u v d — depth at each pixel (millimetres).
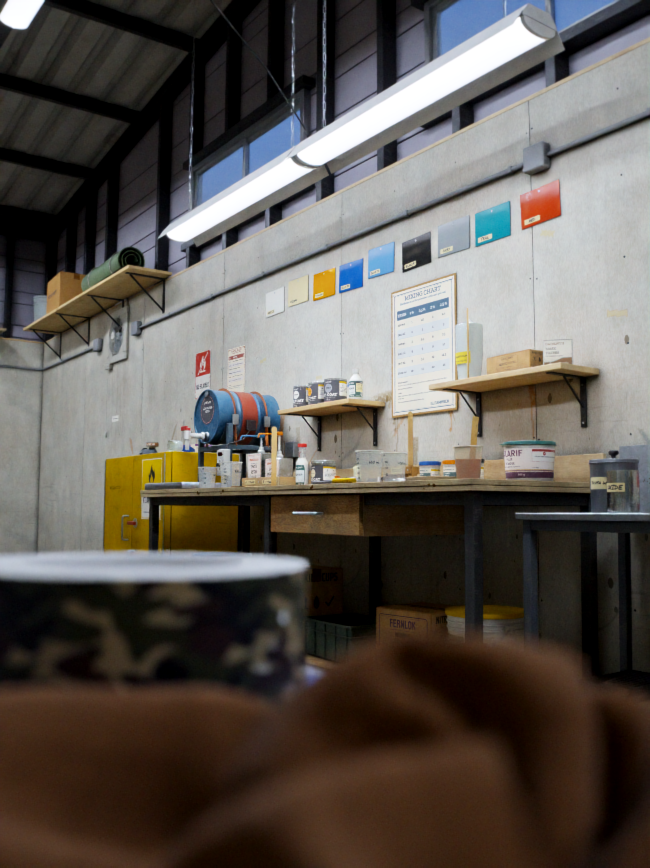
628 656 2676
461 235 3518
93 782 151
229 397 4362
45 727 155
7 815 142
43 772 150
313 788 99
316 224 4421
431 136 3862
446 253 3587
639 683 2394
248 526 4700
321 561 4218
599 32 3064
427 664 137
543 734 125
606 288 2918
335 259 4263
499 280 3335
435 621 2927
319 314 4352
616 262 2889
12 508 7936
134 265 6099
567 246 3067
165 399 5831
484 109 3590
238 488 3572
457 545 3446
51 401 7919
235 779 141
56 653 232
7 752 150
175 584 238
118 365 6580
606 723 151
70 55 5801
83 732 155
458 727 128
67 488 7408
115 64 5942
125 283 6080
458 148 3567
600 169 2962
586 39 3114
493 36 2609
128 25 5418
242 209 4194
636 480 2247
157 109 6347
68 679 231
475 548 2498
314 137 3375
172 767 158
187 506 4657
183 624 238
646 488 2698
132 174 6846
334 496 3055
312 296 4414
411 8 4029
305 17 4813
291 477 3955
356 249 4122
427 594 3575
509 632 2651
